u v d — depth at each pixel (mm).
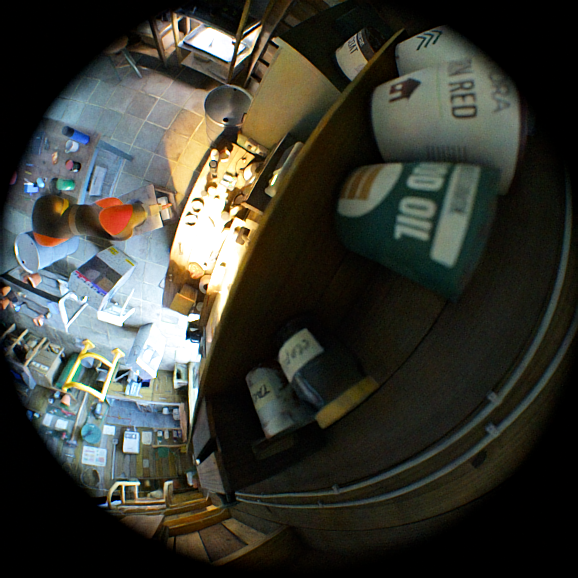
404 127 81
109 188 807
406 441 106
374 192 98
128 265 1320
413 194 72
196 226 1063
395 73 73
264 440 284
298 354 138
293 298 170
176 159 1217
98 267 949
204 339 1266
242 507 224
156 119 820
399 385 152
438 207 59
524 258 58
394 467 94
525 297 54
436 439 80
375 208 99
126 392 1379
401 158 112
